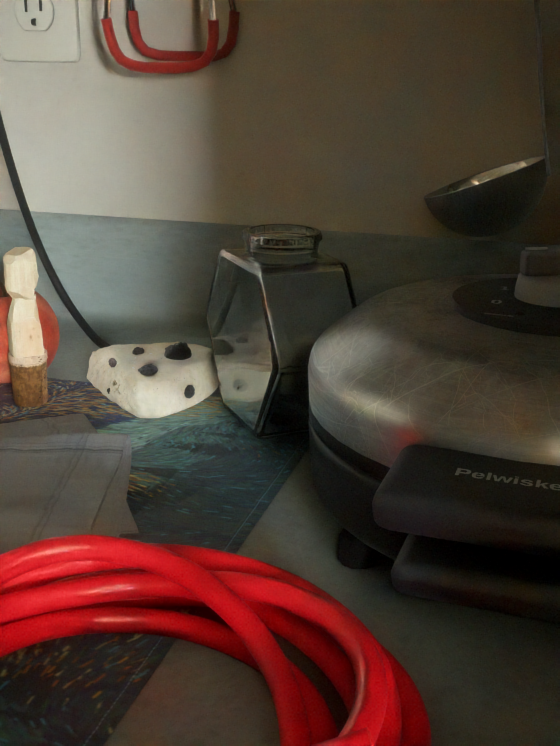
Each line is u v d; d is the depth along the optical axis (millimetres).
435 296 472
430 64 701
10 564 369
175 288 790
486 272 716
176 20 743
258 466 545
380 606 413
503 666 375
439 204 658
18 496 486
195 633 379
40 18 765
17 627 360
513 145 701
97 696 353
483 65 691
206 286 782
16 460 526
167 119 768
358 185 741
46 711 345
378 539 410
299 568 442
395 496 336
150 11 746
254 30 728
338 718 345
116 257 796
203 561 393
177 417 613
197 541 463
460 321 430
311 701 338
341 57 717
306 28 717
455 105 704
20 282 598
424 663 376
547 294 432
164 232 779
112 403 635
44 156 808
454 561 361
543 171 650
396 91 713
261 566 389
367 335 430
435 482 343
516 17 675
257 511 493
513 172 633
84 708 347
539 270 438
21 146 811
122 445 538
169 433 588
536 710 350
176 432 590
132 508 494
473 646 387
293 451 565
